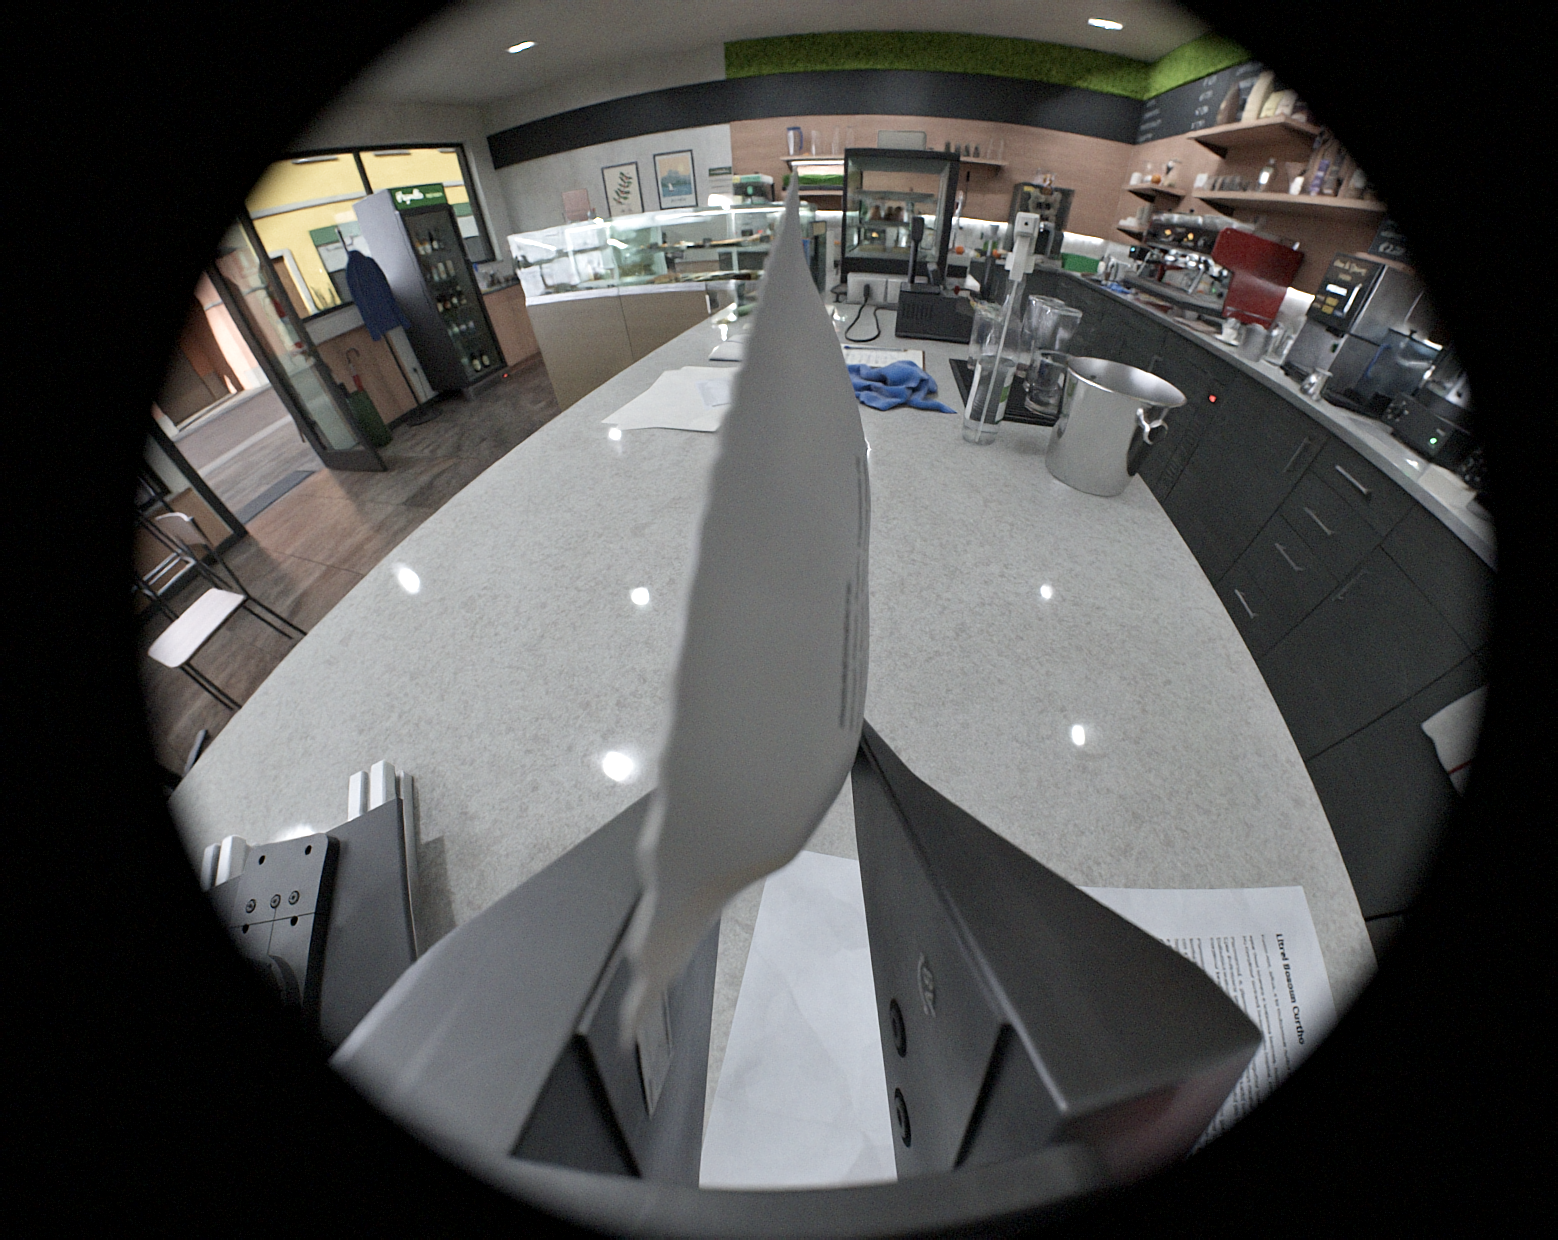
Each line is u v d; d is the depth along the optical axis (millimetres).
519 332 3981
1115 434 419
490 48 1888
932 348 914
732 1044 157
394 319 2734
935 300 892
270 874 146
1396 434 806
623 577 382
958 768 258
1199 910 184
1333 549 855
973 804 242
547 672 307
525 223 3855
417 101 2328
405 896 163
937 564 394
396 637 326
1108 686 297
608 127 3105
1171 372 1646
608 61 2597
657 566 393
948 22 2108
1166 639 327
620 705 290
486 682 298
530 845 219
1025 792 245
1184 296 1572
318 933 136
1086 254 3268
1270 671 1032
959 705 291
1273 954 158
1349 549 804
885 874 61
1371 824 622
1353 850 647
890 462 528
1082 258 2910
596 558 401
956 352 898
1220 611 348
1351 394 942
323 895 149
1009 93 2508
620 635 335
